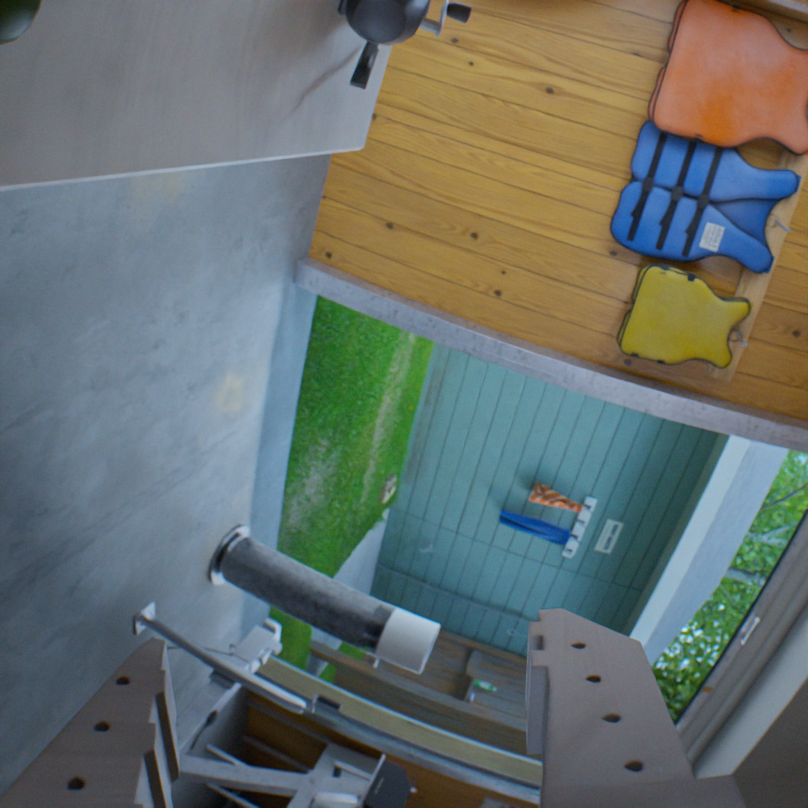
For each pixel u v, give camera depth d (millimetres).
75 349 1246
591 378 2193
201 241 1713
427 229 2361
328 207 2420
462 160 2338
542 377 2219
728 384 2207
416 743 2459
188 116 355
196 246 1693
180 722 1289
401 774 1390
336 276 2345
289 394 2533
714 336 2100
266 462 2426
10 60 217
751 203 2140
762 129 2065
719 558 5605
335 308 2791
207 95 368
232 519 2188
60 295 1178
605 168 2264
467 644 4692
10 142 226
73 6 245
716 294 2135
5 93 218
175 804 1819
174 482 1745
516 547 4712
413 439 4821
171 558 1758
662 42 2231
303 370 2621
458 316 2349
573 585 4645
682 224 2153
